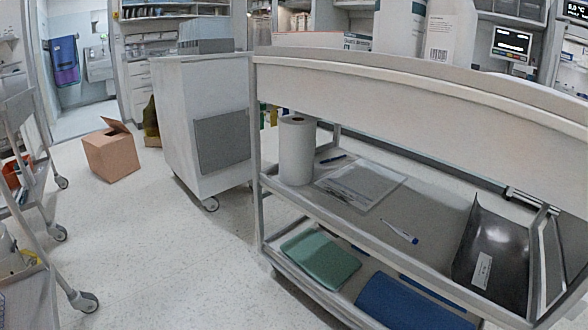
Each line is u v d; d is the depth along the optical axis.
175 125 1.249
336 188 0.783
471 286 0.417
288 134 0.723
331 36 0.480
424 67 0.346
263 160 2.058
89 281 0.853
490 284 0.411
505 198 1.554
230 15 3.190
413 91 0.374
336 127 1.062
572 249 0.303
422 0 0.360
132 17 2.338
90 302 0.701
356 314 0.672
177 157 1.398
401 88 0.388
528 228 0.563
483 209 0.664
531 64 1.290
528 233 0.538
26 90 0.947
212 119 1.149
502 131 0.283
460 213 0.660
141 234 1.192
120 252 1.053
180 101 1.087
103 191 1.522
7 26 1.359
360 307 0.708
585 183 0.194
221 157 1.266
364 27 2.570
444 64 0.321
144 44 2.735
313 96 0.540
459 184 1.759
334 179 0.834
